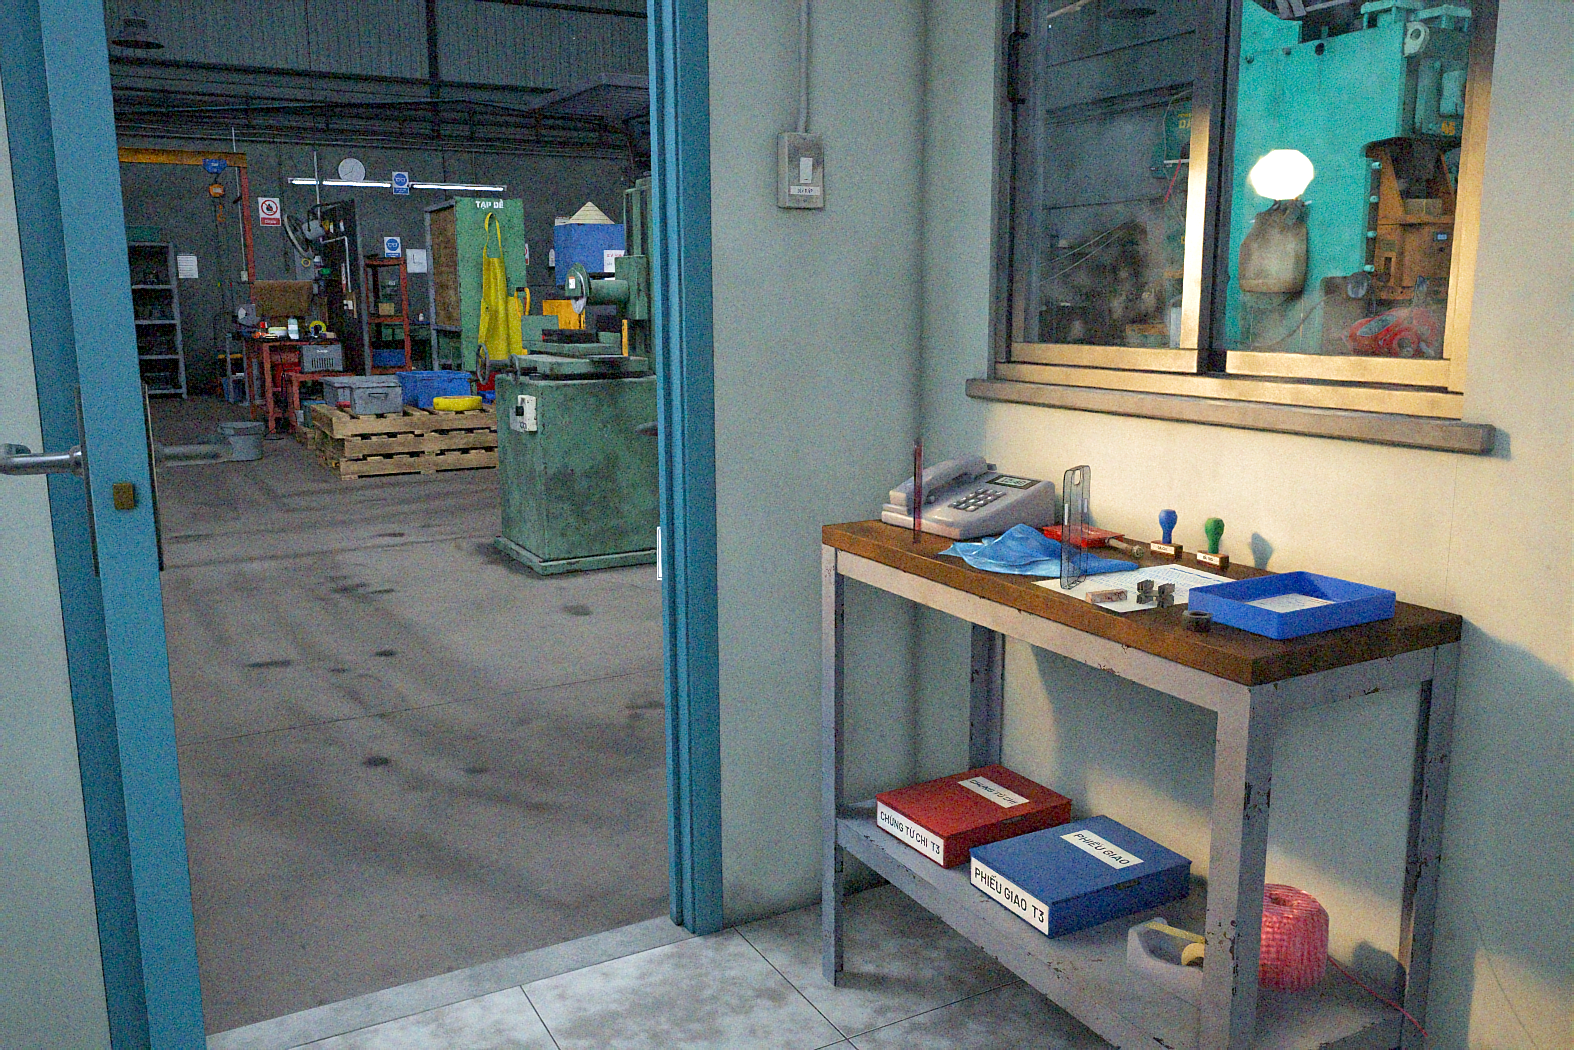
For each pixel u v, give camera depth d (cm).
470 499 712.8
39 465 94.7
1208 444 169.9
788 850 230.8
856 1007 201.3
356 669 387.7
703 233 203.3
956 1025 196.1
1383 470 146.8
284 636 426.2
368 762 310.0
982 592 161.4
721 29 199.8
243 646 414.3
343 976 212.2
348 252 1060.3
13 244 158.4
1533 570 132.3
